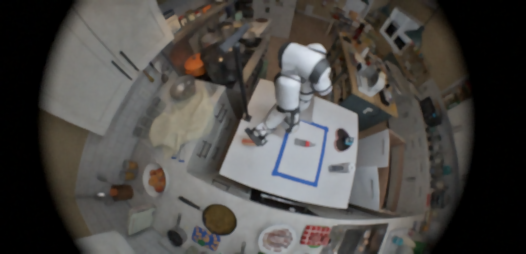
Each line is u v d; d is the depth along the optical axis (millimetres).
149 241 379
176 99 953
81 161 254
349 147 814
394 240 334
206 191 684
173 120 782
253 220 617
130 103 642
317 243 490
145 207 509
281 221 611
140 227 409
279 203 897
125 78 377
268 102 986
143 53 428
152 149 777
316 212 790
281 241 541
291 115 538
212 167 1332
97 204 282
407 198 760
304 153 828
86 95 194
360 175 1000
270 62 2357
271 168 793
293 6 1856
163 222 560
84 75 161
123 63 335
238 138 873
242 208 648
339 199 681
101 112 289
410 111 1158
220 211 633
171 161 750
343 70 1372
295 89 416
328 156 814
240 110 1383
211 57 767
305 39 2808
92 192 297
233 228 569
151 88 812
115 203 443
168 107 906
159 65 804
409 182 848
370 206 735
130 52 350
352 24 2173
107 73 272
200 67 962
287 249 504
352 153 813
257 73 1428
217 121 1118
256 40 1292
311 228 557
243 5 1297
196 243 524
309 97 779
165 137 711
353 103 1185
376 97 989
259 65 1332
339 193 699
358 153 1374
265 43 1262
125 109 608
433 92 763
